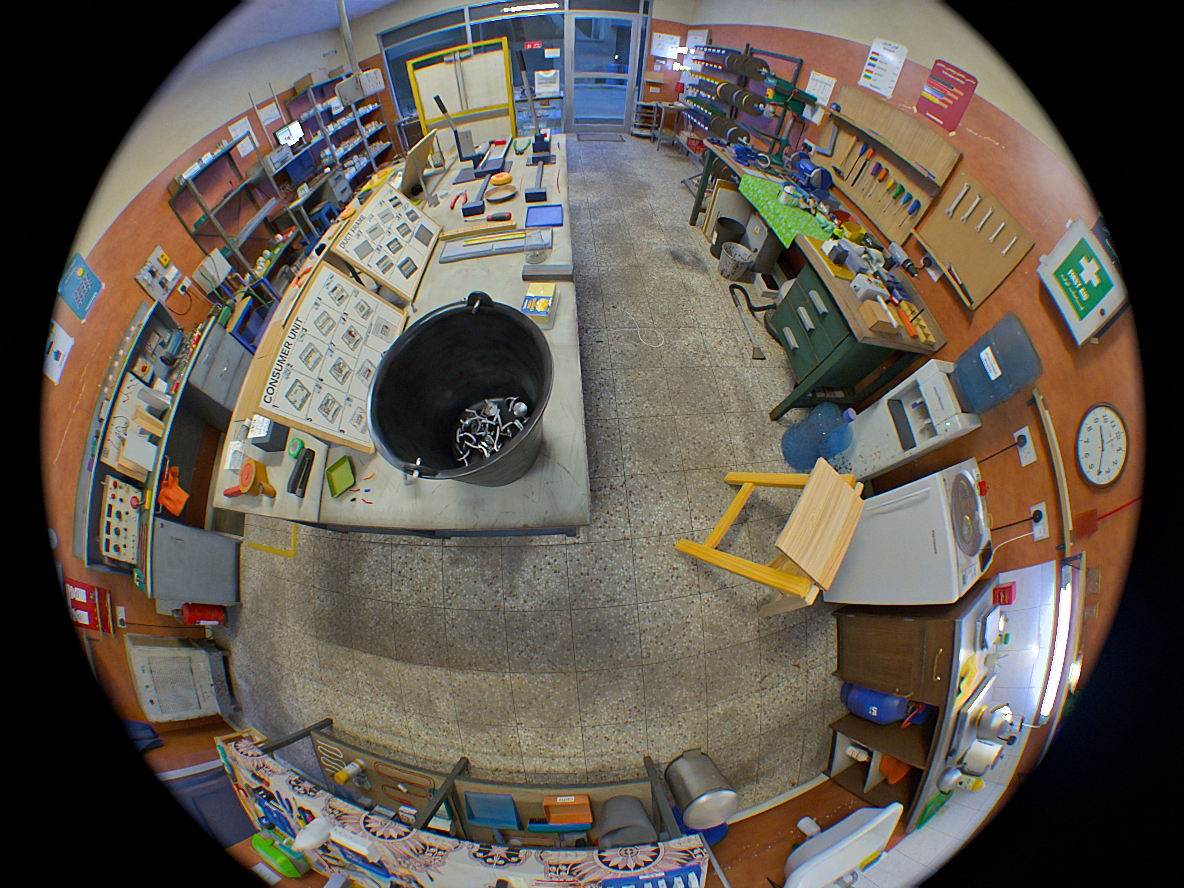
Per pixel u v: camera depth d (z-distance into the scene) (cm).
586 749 97.7
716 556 112.3
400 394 48.8
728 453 155.2
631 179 271.1
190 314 91.0
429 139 101.6
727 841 53.2
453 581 127.4
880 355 108.4
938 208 58.7
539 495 63.3
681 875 23.5
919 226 75.8
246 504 56.4
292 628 104.6
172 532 57.5
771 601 115.1
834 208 118.7
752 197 131.0
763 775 84.4
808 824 36.3
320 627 108.8
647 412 162.6
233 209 101.3
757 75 114.2
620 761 94.8
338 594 118.0
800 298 122.9
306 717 81.3
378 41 118.3
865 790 42.7
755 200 129.4
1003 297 41.1
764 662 113.8
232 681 71.8
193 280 84.9
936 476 64.1
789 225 110.3
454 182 117.5
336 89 33.5
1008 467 48.8
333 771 57.2
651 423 160.3
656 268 207.5
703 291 200.4
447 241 94.7
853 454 126.9
